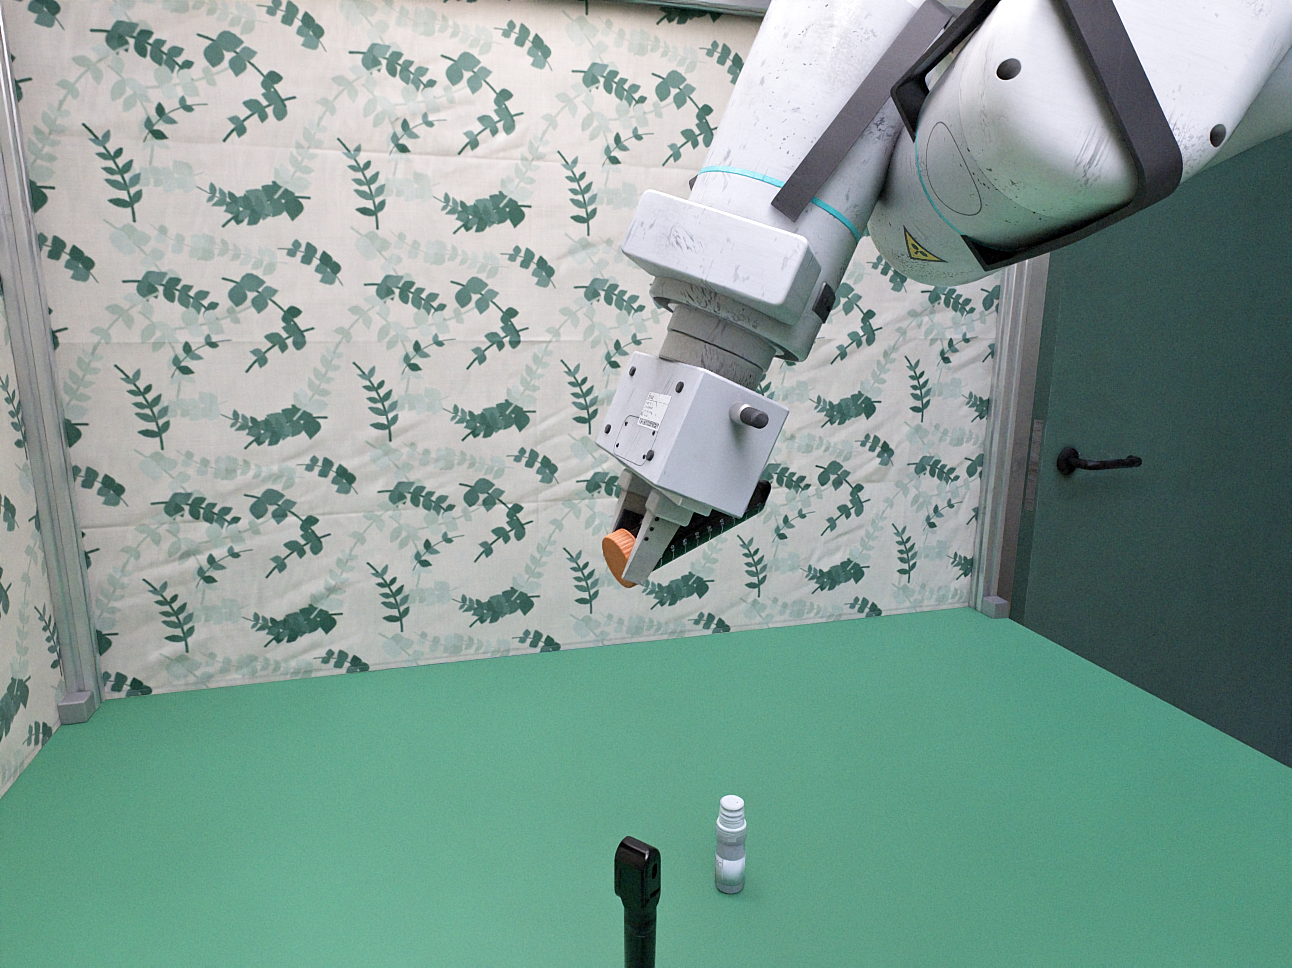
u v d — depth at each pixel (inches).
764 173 16.34
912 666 43.92
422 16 37.13
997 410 49.12
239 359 38.06
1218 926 25.70
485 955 24.32
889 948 24.71
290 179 37.06
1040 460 62.36
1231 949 24.78
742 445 16.66
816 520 48.32
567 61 39.21
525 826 30.30
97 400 36.83
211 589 39.87
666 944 24.79
